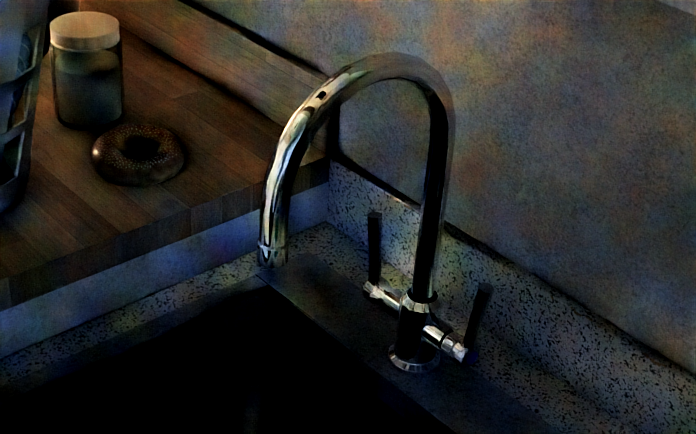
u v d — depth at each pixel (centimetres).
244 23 130.6
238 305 114.2
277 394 120.9
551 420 102.0
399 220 117.9
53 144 121.5
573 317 102.6
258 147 124.4
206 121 128.8
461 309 114.8
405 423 105.0
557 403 104.1
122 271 110.0
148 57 143.0
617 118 92.8
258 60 128.2
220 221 116.5
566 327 103.7
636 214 94.7
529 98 99.8
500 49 100.5
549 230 103.4
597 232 98.9
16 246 104.2
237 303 114.0
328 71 121.3
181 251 114.7
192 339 111.6
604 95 93.1
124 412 109.1
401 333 104.6
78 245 105.1
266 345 117.9
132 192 114.1
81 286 107.1
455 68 105.8
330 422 115.0
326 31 119.2
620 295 99.3
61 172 116.5
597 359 102.0
